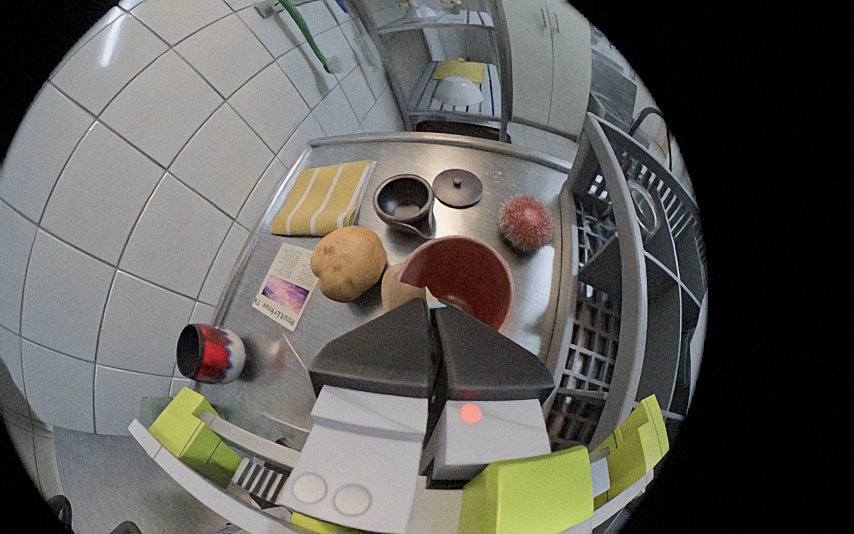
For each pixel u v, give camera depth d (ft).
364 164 1.071
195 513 0.548
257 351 1.001
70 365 0.444
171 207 0.823
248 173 1.127
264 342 0.999
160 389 0.948
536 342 0.554
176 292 0.976
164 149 0.675
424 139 0.970
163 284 0.896
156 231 0.794
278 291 1.052
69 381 0.425
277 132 1.168
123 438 0.665
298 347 0.917
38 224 0.224
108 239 0.588
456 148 0.904
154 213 0.757
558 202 0.617
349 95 1.543
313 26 0.883
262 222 1.251
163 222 0.812
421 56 2.456
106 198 0.521
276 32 0.737
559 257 0.579
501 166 0.776
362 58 1.447
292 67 0.996
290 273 1.057
